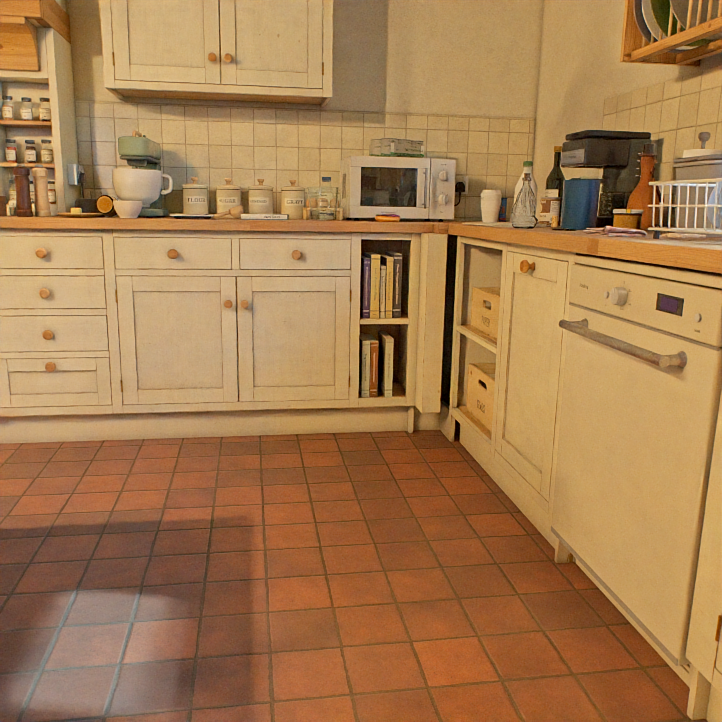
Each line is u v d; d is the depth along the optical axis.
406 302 3.098
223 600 1.753
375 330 3.233
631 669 1.516
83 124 3.119
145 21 2.788
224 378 2.889
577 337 1.754
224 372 2.884
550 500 1.955
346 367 2.960
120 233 2.703
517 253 2.167
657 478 1.416
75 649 1.549
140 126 3.157
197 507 2.289
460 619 1.691
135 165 2.884
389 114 3.316
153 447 2.844
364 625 1.659
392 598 1.776
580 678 1.484
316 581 1.850
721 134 2.077
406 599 1.773
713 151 1.976
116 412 2.850
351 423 3.070
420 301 2.919
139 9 2.776
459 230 2.626
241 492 2.415
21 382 2.774
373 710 1.379
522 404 2.168
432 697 1.418
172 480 2.508
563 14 3.119
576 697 1.426
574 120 3.032
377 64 3.267
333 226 2.785
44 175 2.701
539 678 1.482
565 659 1.546
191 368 2.867
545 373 1.994
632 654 1.568
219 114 3.198
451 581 1.863
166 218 2.817
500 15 3.305
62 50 2.903
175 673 1.477
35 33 2.735
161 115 3.161
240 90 2.892
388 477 2.574
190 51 2.838
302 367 2.938
